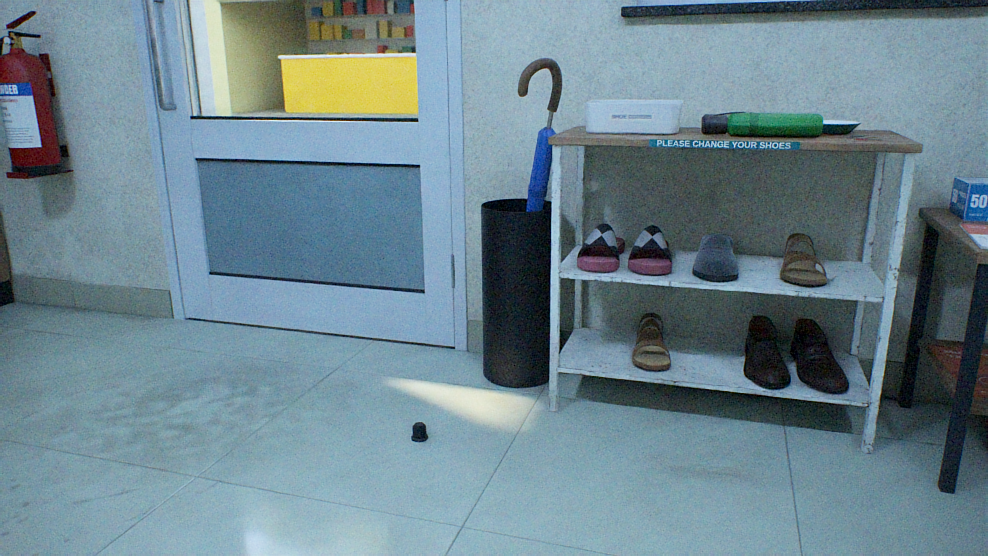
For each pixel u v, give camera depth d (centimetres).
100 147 244.6
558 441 168.0
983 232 143.8
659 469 155.9
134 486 151.6
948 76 165.6
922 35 165.1
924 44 165.4
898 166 173.6
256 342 230.8
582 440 168.4
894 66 168.4
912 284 179.5
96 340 234.1
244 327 244.4
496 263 188.1
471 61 198.3
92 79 238.2
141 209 246.3
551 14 188.7
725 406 184.3
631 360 182.6
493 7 192.7
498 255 187.1
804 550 129.3
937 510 140.4
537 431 172.8
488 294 192.8
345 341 230.9
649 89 186.2
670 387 195.4
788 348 189.2
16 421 180.4
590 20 186.1
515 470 156.2
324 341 231.1
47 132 236.6
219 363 214.7
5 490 150.6
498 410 183.6
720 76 180.3
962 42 163.1
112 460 161.9
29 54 231.7
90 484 152.5
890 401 185.8
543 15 189.3
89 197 251.8
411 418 179.8
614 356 185.3
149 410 185.5
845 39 169.9
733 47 177.6
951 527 135.2
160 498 147.3
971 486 148.2
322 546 132.0
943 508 141.0
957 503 142.5
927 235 170.2
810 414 179.5
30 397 193.6
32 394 195.4
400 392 194.3
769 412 180.8
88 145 245.9
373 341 230.7
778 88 177.0
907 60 167.3
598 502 144.4
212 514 141.8
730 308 194.7
